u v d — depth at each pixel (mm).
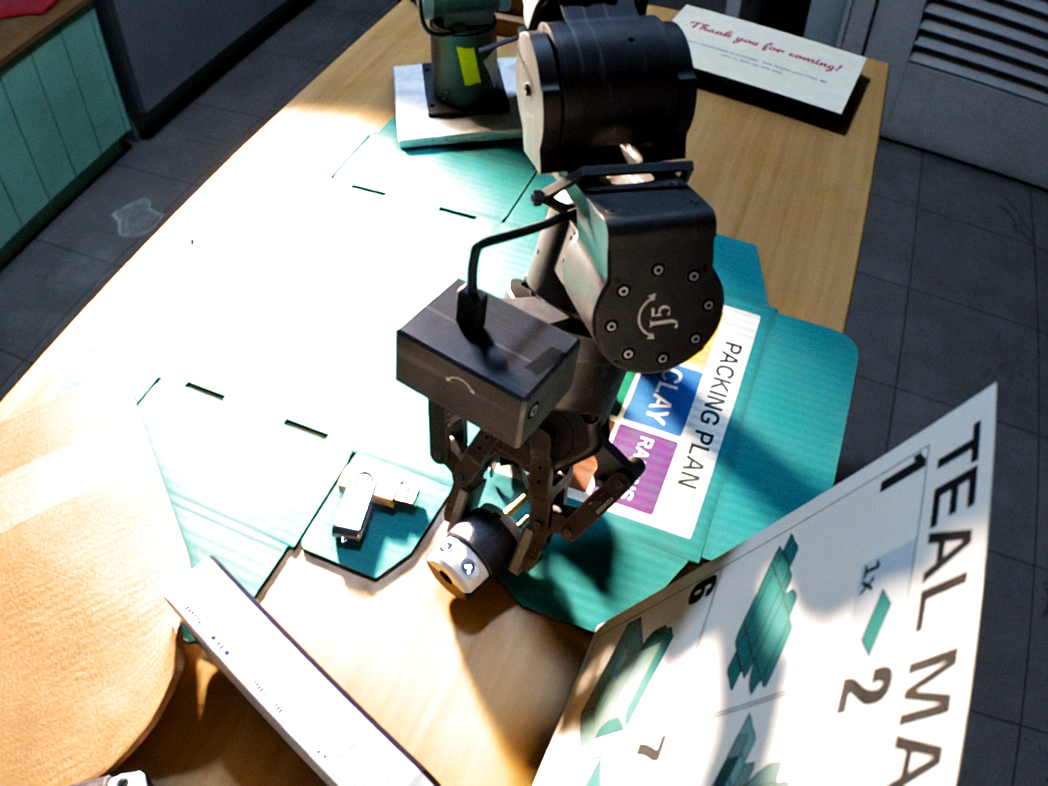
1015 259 1864
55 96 1772
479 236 731
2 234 1760
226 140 2121
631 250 343
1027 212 1979
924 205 1978
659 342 370
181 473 578
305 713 396
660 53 360
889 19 1902
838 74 878
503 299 395
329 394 622
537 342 366
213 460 585
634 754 355
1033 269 1844
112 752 448
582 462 586
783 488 573
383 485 562
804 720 256
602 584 529
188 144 2114
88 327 669
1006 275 1828
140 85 1977
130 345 653
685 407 616
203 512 559
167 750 461
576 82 356
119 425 598
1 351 1669
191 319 670
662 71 361
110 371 630
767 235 740
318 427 604
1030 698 1216
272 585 530
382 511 561
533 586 528
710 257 352
